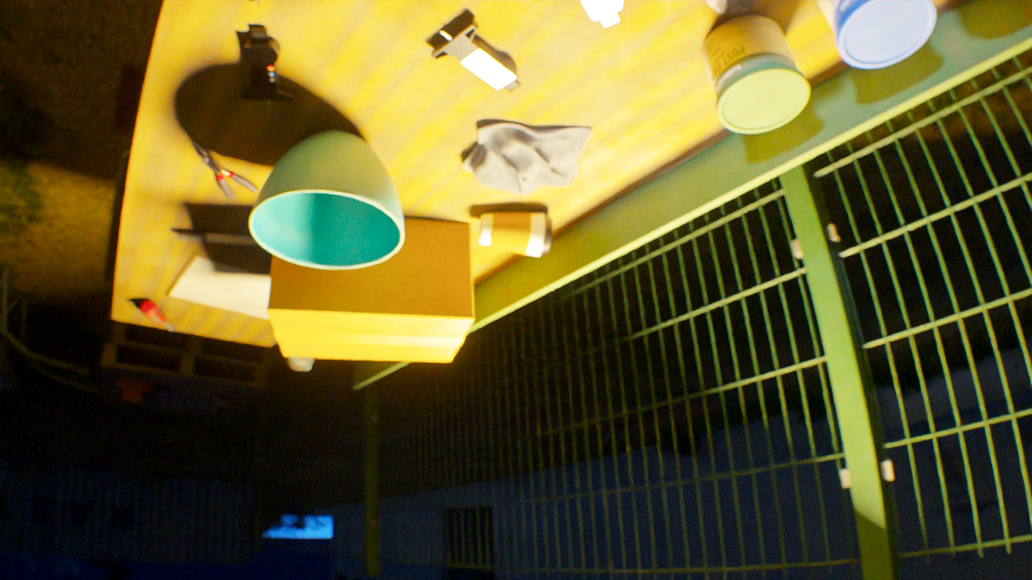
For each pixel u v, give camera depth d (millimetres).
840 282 1067
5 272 2535
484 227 822
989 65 438
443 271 832
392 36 516
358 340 877
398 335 866
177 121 589
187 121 592
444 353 967
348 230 728
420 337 879
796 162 613
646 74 586
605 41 539
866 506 915
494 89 600
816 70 572
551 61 564
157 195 723
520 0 486
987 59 433
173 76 522
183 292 1028
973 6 444
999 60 429
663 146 712
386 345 909
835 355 1026
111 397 3368
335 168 571
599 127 672
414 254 829
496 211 848
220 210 779
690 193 726
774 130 635
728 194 679
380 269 806
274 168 591
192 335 3020
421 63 555
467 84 590
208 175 696
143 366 3152
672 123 667
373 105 609
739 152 672
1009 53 418
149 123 584
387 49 532
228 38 489
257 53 497
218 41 490
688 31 525
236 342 3208
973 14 444
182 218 787
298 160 575
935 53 479
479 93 605
